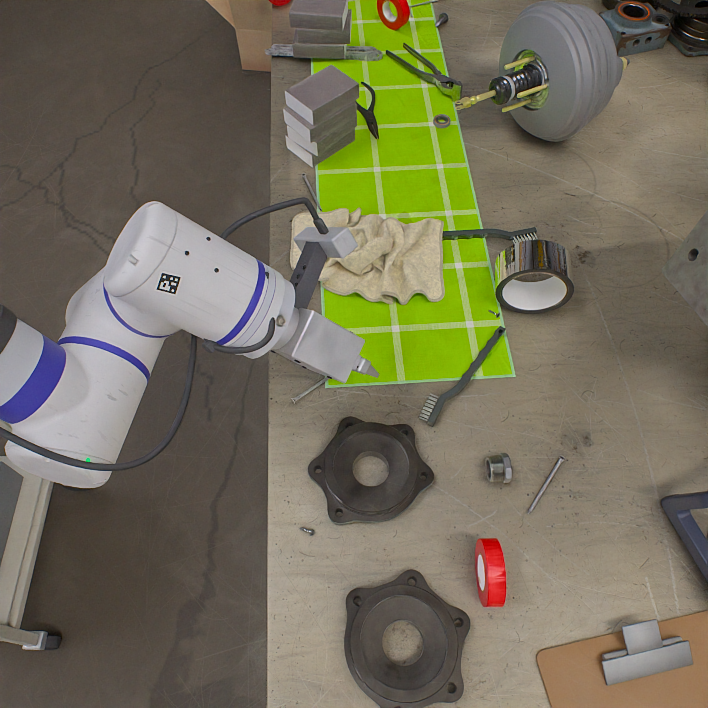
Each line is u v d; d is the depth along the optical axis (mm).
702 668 670
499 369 864
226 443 1690
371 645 672
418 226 941
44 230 2088
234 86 2462
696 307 677
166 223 562
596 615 702
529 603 709
